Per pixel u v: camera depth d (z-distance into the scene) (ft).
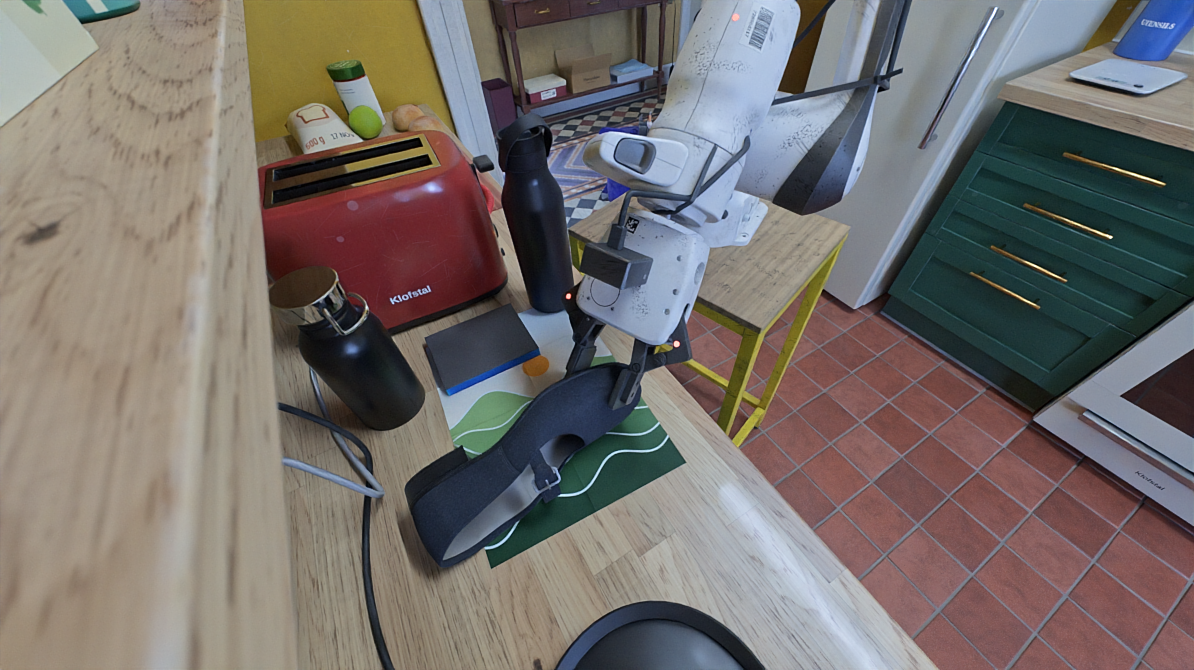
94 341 0.232
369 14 3.362
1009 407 4.859
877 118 4.529
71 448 0.187
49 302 0.256
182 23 0.793
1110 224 3.543
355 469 1.441
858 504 4.198
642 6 9.848
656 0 9.911
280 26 3.145
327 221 1.440
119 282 0.267
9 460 0.185
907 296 5.285
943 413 4.839
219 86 0.545
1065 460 4.419
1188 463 3.629
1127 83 3.342
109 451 0.186
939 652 3.395
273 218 1.382
